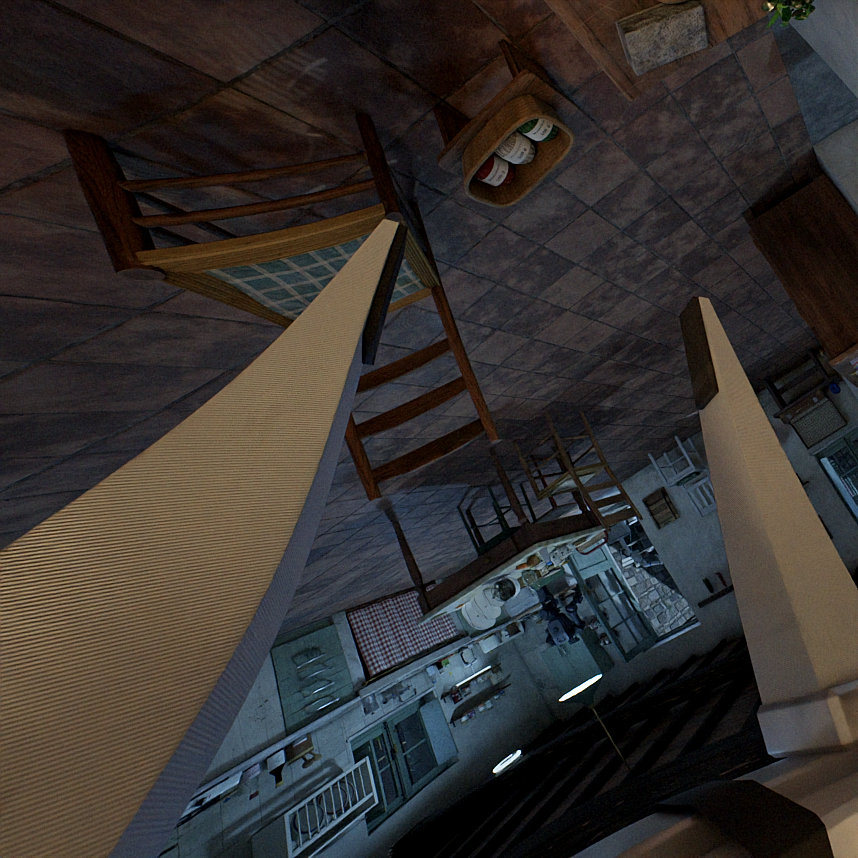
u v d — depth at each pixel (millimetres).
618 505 7638
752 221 2509
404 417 1093
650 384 3882
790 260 2450
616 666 5959
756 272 3246
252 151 955
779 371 5930
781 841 54
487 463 3261
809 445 6099
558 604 5761
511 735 5284
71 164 871
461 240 1537
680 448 6320
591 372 3082
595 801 2239
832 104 2138
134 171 906
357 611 4253
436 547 4161
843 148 2327
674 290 2822
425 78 1028
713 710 3281
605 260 2187
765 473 116
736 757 2062
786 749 88
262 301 923
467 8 959
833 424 6089
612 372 3269
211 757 52
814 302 2402
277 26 826
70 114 820
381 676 4279
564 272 2072
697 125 1795
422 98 1061
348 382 70
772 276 3447
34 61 765
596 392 3390
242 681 52
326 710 3740
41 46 756
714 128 1864
